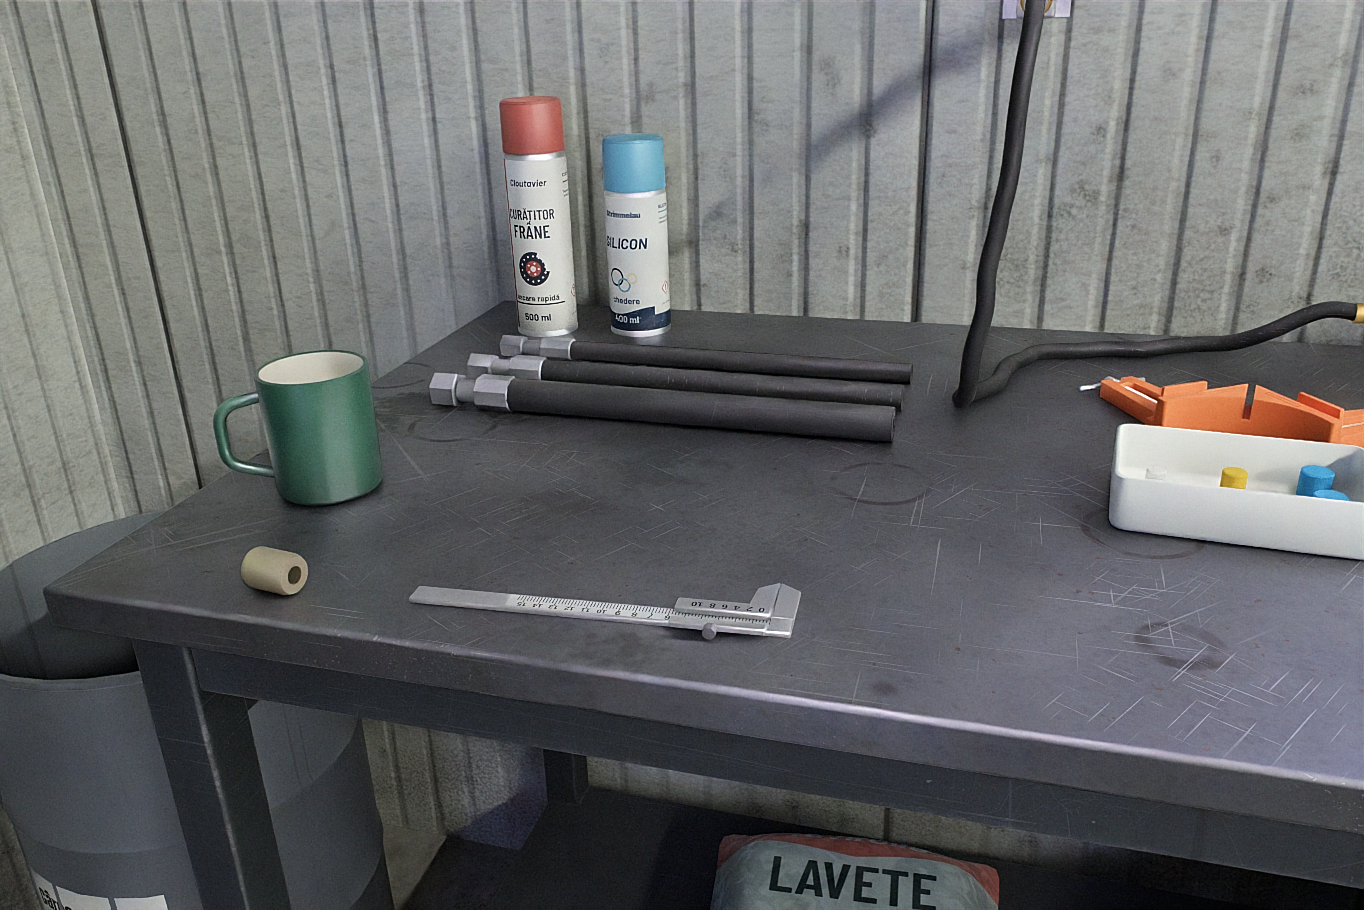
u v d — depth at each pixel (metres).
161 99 1.380
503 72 1.242
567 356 1.095
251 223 1.413
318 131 1.336
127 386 1.577
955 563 0.708
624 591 0.688
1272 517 0.702
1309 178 1.056
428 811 1.737
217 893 0.836
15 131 1.439
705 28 1.161
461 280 1.358
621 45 1.193
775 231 1.223
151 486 1.638
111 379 1.580
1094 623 0.639
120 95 1.395
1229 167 1.072
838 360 1.026
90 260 1.509
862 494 0.806
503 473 0.859
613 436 0.922
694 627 0.638
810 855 1.210
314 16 1.280
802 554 0.725
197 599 0.695
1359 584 0.670
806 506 0.790
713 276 1.264
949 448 0.878
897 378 1.010
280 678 0.733
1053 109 1.096
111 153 1.432
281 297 1.443
